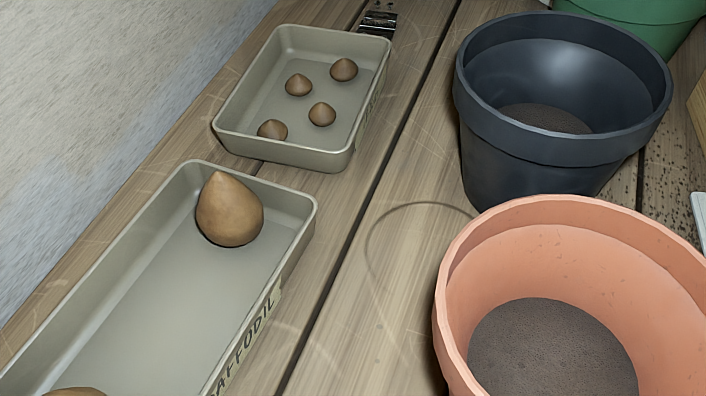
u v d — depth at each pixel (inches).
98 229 15.66
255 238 15.05
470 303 10.88
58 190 16.48
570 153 11.63
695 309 9.63
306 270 14.53
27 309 14.06
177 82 20.72
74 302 12.96
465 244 9.99
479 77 14.69
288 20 22.27
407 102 18.78
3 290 15.49
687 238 14.75
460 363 8.26
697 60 19.66
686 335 9.64
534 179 12.82
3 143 14.29
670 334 9.97
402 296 13.91
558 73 15.14
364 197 16.15
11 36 13.73
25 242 15.80
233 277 14.26
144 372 12.69
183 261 14.64
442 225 15.31
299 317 13.65
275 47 19.70
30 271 16.25
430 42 20.96
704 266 9.26
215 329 13.33
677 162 16.53
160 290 14.09
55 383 12.59
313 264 14.65
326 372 12.70
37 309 14.05
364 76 19.47
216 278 14.26
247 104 18.27
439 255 14.67
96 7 16.08
